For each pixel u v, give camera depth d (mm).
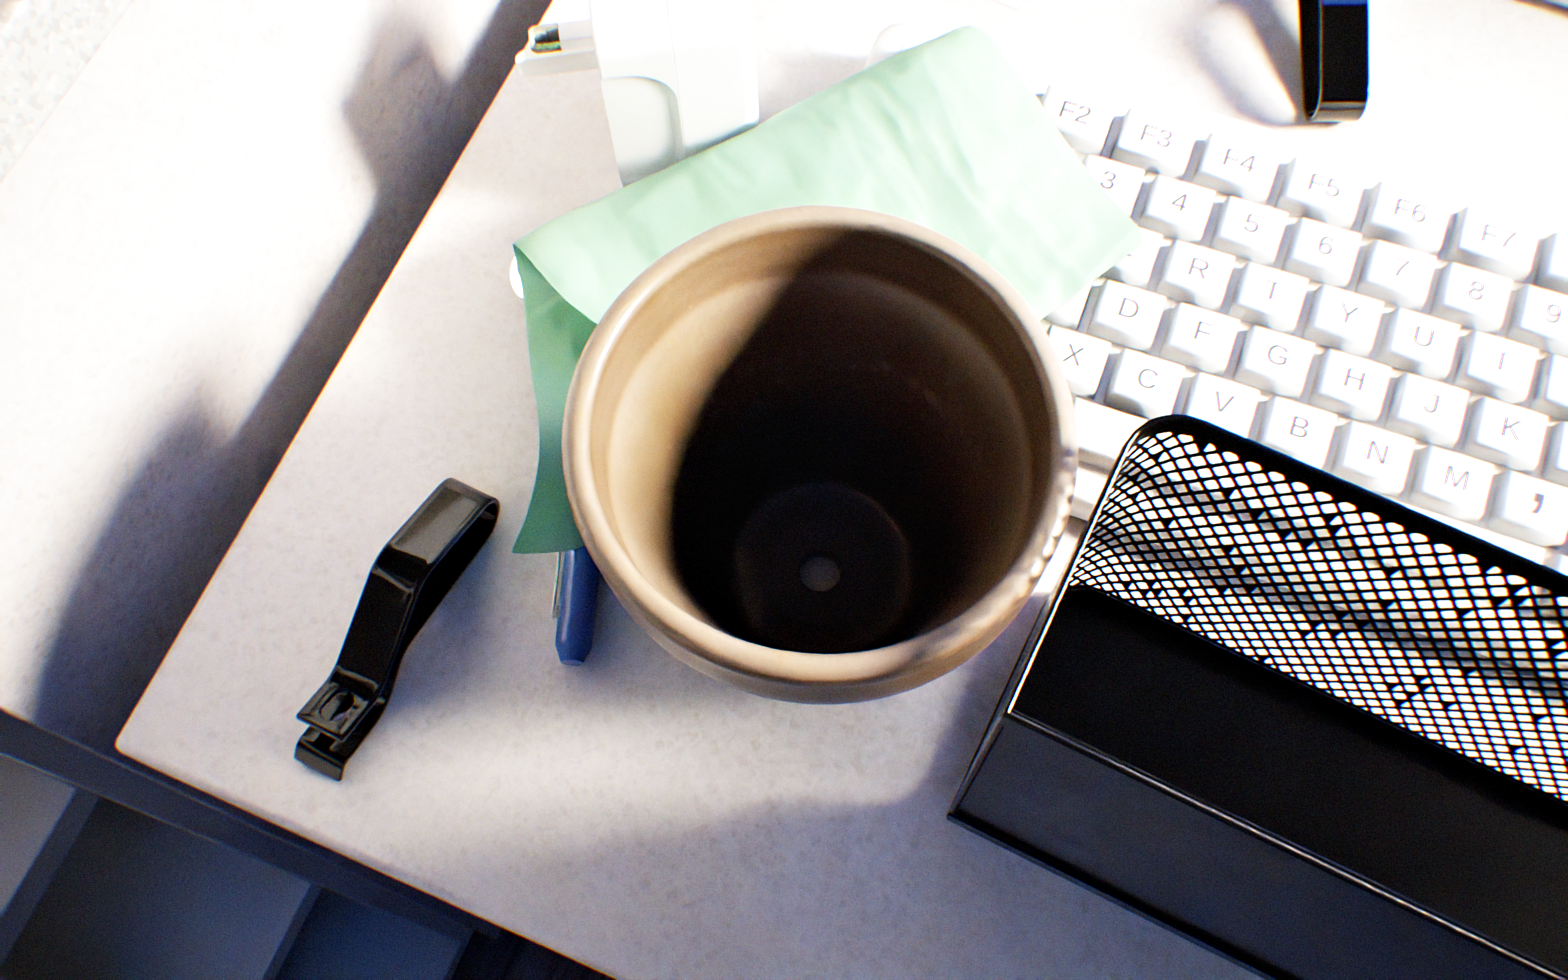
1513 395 396
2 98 285
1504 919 362
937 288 336
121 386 378
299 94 407
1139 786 267
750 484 397
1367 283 407
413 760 385
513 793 381
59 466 366
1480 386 397
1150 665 389
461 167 456
